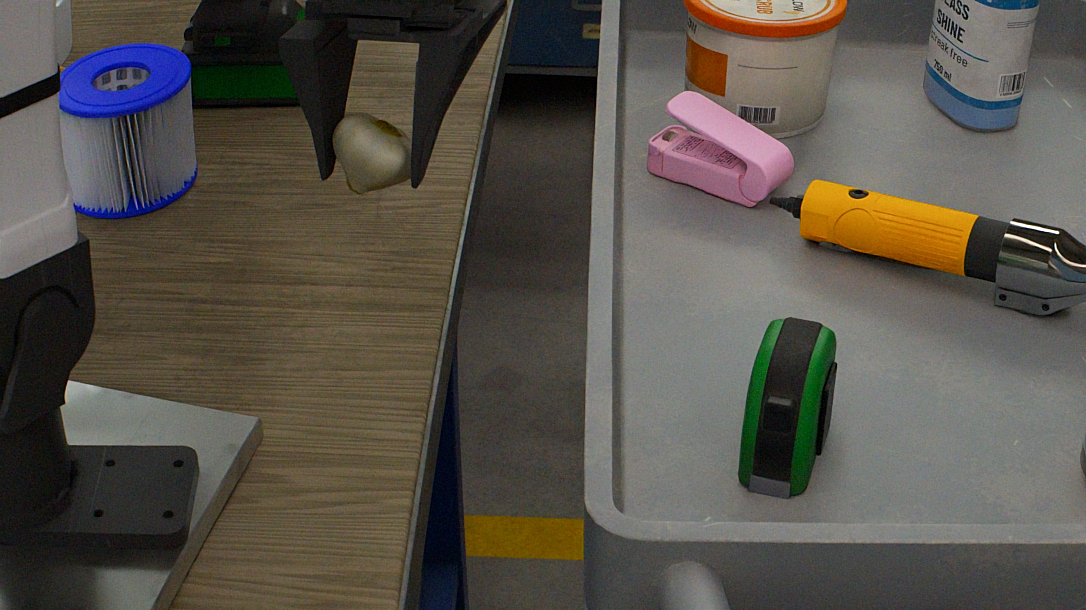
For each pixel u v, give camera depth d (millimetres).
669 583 783
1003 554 824
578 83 3002
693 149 1167
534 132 2828
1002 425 993
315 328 940
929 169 1240
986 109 1290
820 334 917
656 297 1049
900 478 938
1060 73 1416
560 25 2698
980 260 1082
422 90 815
